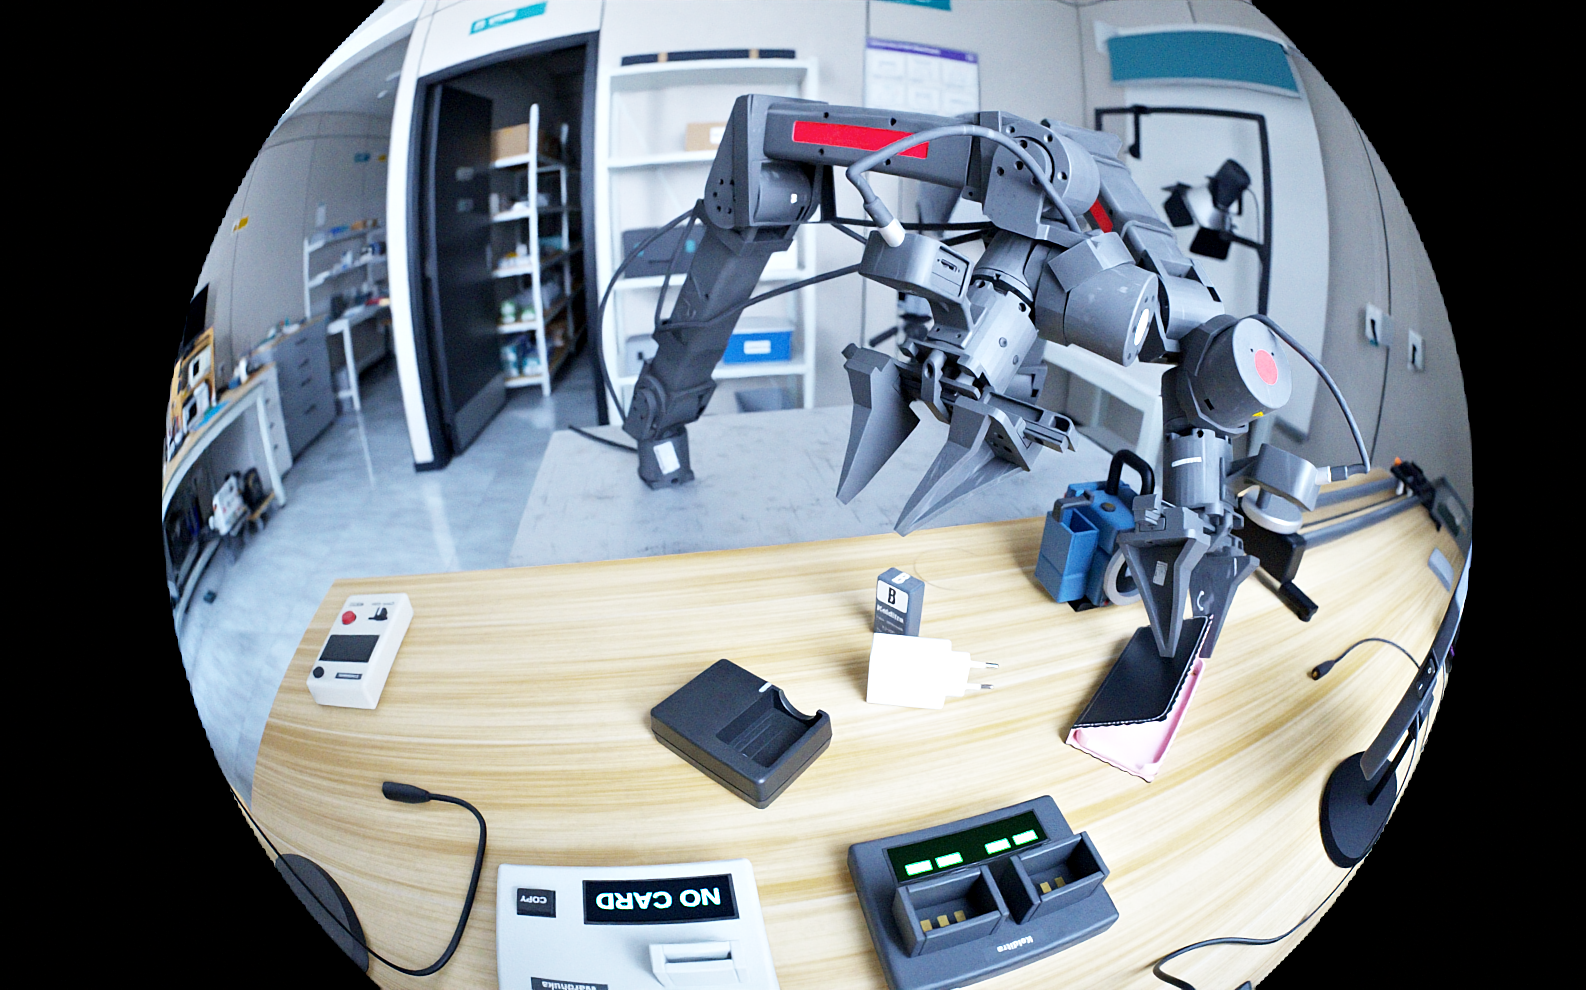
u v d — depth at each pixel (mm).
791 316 2954
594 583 499
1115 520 429
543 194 3988
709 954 188
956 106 2621
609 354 2414
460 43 1906
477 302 3211
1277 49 1022
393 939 177
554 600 475
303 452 3194
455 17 1795
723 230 498
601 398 2931
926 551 552
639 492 707
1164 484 398
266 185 2227
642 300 2780
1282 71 1104
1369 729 286
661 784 322
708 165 2562
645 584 500
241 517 1998
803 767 330
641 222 2615
